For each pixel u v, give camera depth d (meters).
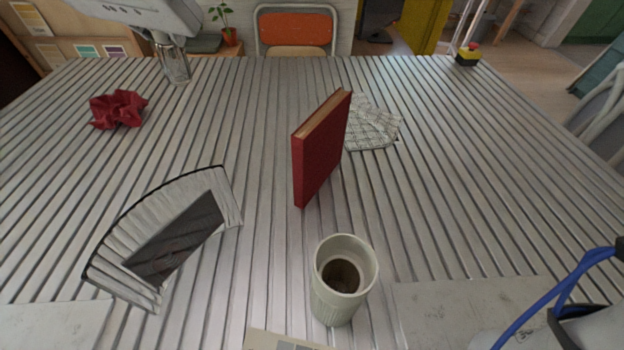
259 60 1.058
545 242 0.526
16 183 0.593
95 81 0.920
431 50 2.163
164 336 0.396
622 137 0.803
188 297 0.434
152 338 0.393
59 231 0.517
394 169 0.649
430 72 1.016
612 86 0.933
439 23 2.004
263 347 0.387
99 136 0.717
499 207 0.575
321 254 0.344
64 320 0.400
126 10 0.314
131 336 0.394
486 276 0.471
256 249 0.508
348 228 0.531
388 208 0.567
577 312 0.282
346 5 1.223
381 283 0.462
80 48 1.269
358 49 1.523
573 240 0.522
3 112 0.779
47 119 0.759
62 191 0.580
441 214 0.559
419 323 0.407
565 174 0.649
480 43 3.166
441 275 0.468
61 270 0.460
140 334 0.403
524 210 0.573
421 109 0.836
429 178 0.630
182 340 0.402
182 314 0.416
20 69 1.291
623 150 0.752
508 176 0.640
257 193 0.588
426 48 2.152
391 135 0.718
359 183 0.615
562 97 2.346
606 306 0.269
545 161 0.689
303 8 1.229
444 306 0.425
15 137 0.702
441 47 3.081
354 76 0.981
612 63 2.057
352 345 0.402
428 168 0.665
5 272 0.456
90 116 0.774
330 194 0.605
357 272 0.350
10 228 0.517
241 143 0.722
